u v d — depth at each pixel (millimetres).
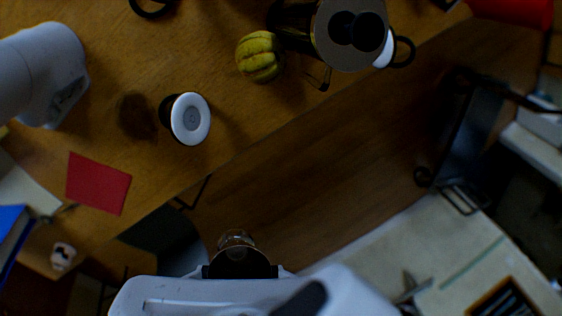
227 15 355
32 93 211
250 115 483
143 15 308
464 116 1353
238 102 458
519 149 1999
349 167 1720
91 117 379
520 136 2056
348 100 1368
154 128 437
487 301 1357
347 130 1504
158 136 450
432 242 2017
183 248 1029
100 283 1778
